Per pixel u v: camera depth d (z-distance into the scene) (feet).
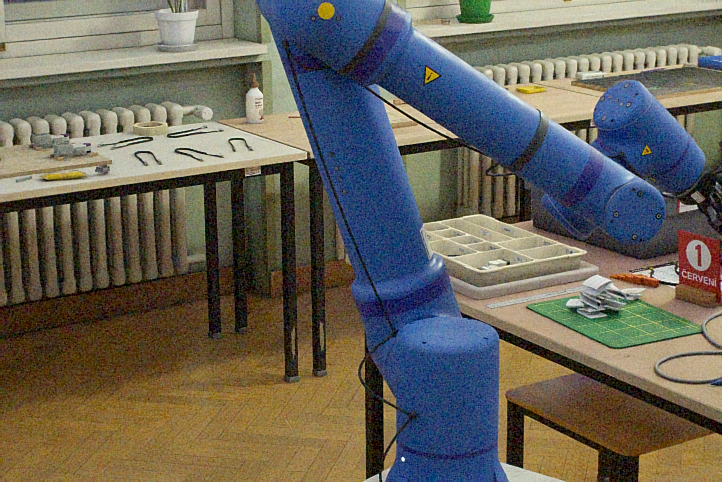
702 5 20.777
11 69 15.776
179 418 14.506
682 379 8.564
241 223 16.632
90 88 16.913
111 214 16.916
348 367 15.819
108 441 13.981
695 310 9.836
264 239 18.062
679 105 17.316
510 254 10.651
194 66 17.026
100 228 16.841
